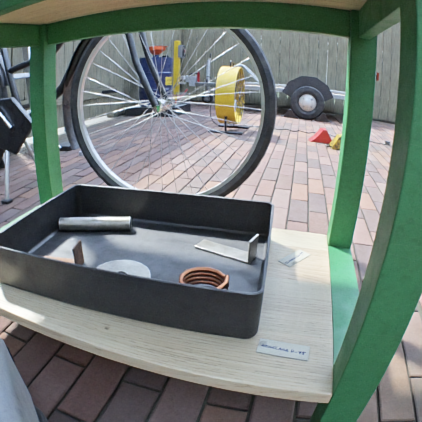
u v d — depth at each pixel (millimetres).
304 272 521
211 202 624
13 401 197
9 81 1107
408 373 492
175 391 483
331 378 320
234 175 1033
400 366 505
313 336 386
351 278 504
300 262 549
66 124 1117
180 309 381
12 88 1117
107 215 682
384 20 294
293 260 552
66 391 459
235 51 4778
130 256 545
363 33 411
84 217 618
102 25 563
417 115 189
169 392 480
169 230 637
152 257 545
